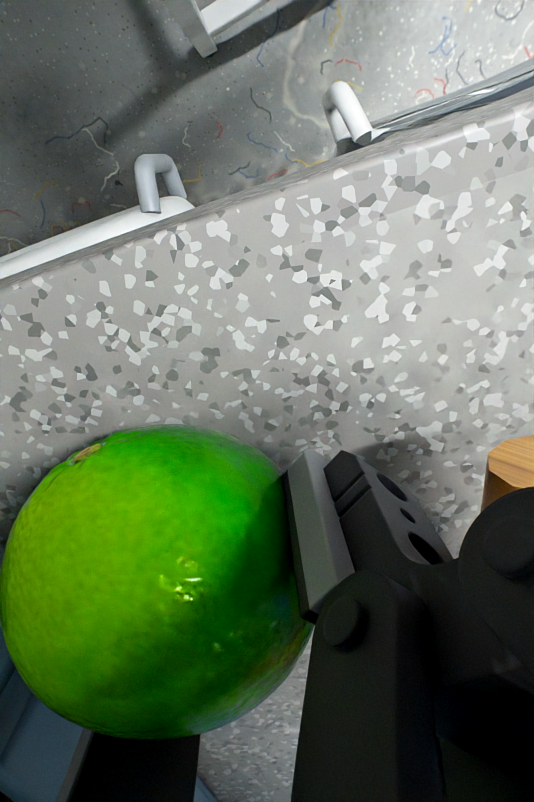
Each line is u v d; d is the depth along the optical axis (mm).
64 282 90
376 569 57
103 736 85
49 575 66
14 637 69
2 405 104
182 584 65
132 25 782
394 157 81
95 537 66
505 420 108
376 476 76
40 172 885
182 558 66
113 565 65
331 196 84
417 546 66
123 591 64
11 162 876
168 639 64
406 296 93
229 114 845
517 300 94
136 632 63
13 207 915
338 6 774
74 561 65
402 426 108
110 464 74
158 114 842
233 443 86
